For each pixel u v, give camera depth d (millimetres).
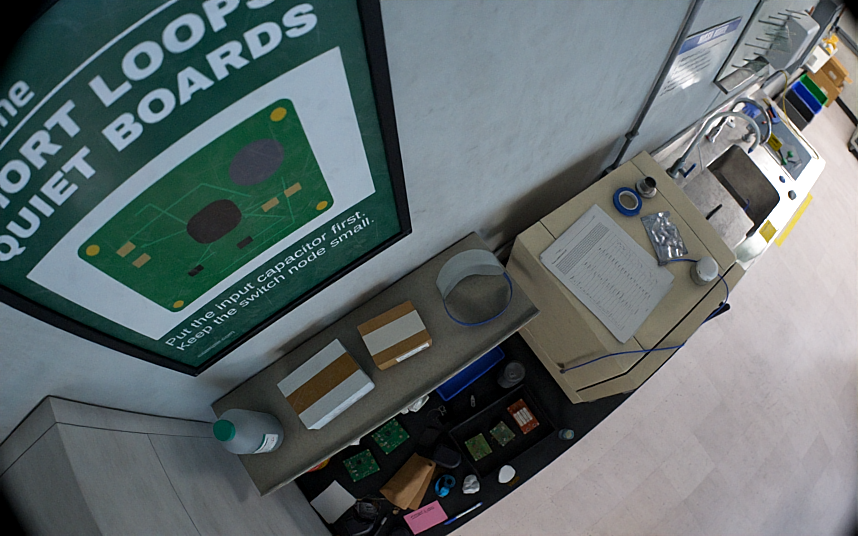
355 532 1265
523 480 1354
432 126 631
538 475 2170
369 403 968
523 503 2118
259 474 906
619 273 1013
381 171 643
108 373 569
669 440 2202
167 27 256
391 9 396
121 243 404
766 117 1437
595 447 2212
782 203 1721
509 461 1355
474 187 902
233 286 635
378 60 438
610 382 1042
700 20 820
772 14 1033
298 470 912
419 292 1056
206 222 484
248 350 863
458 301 1048
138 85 279
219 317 678
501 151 836
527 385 1465
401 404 967
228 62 329
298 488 1335
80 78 229
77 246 353
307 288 803
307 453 927
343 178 599
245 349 850
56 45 188
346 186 619
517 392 1455
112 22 214
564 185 1267
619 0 592
